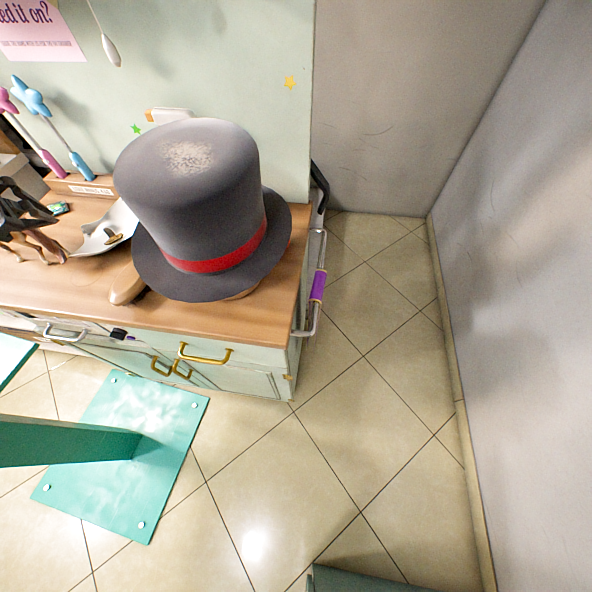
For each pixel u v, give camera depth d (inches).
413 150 57.48
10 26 17.54
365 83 48.57
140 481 40.97
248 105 19.49
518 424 32.81
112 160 25.53
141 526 37.82
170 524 38.57
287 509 39.36
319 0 40.53
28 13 16.81
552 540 26.78
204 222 11.96
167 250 14.05
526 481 30.66
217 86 18.73
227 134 13.59
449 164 58.88
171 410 46.42
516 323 35.22
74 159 24.18
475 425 40.94
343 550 36.90
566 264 29.07
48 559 36.71
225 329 19.22
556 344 29.06
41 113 20.91
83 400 47.92
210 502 39.89
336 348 52.73
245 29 15.90
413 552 36.72
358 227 70.88
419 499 39.83
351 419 45.80
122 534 37.67
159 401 47.24
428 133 54.14
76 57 18.50
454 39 41.93
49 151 25.75
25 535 38.08
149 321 19.63
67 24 17.00
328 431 44.84
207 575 35.71
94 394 48.46
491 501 35.67
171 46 17.16
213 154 12.55
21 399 48.12
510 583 31.08
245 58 17.11
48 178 26.26
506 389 35.51
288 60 16.86
